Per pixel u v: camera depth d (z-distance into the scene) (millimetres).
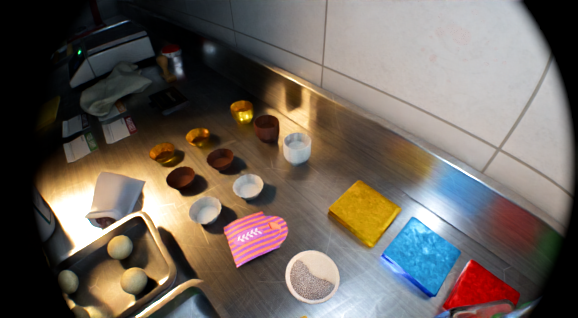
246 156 456
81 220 346
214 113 557
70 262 281
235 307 274
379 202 365
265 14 458
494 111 254
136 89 628
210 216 362
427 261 299
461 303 260
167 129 514
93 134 504
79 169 426
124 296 270
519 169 260
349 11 327
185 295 263
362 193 377
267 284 294
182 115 552
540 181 245
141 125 525
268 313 270
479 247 327
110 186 357
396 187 407
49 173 416
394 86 337
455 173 308
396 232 347
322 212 370
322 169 434
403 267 294
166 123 530
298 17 401
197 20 687
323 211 371
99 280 280
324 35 382
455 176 310
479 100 261
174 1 743
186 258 315
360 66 363
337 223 357
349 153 450
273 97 549
